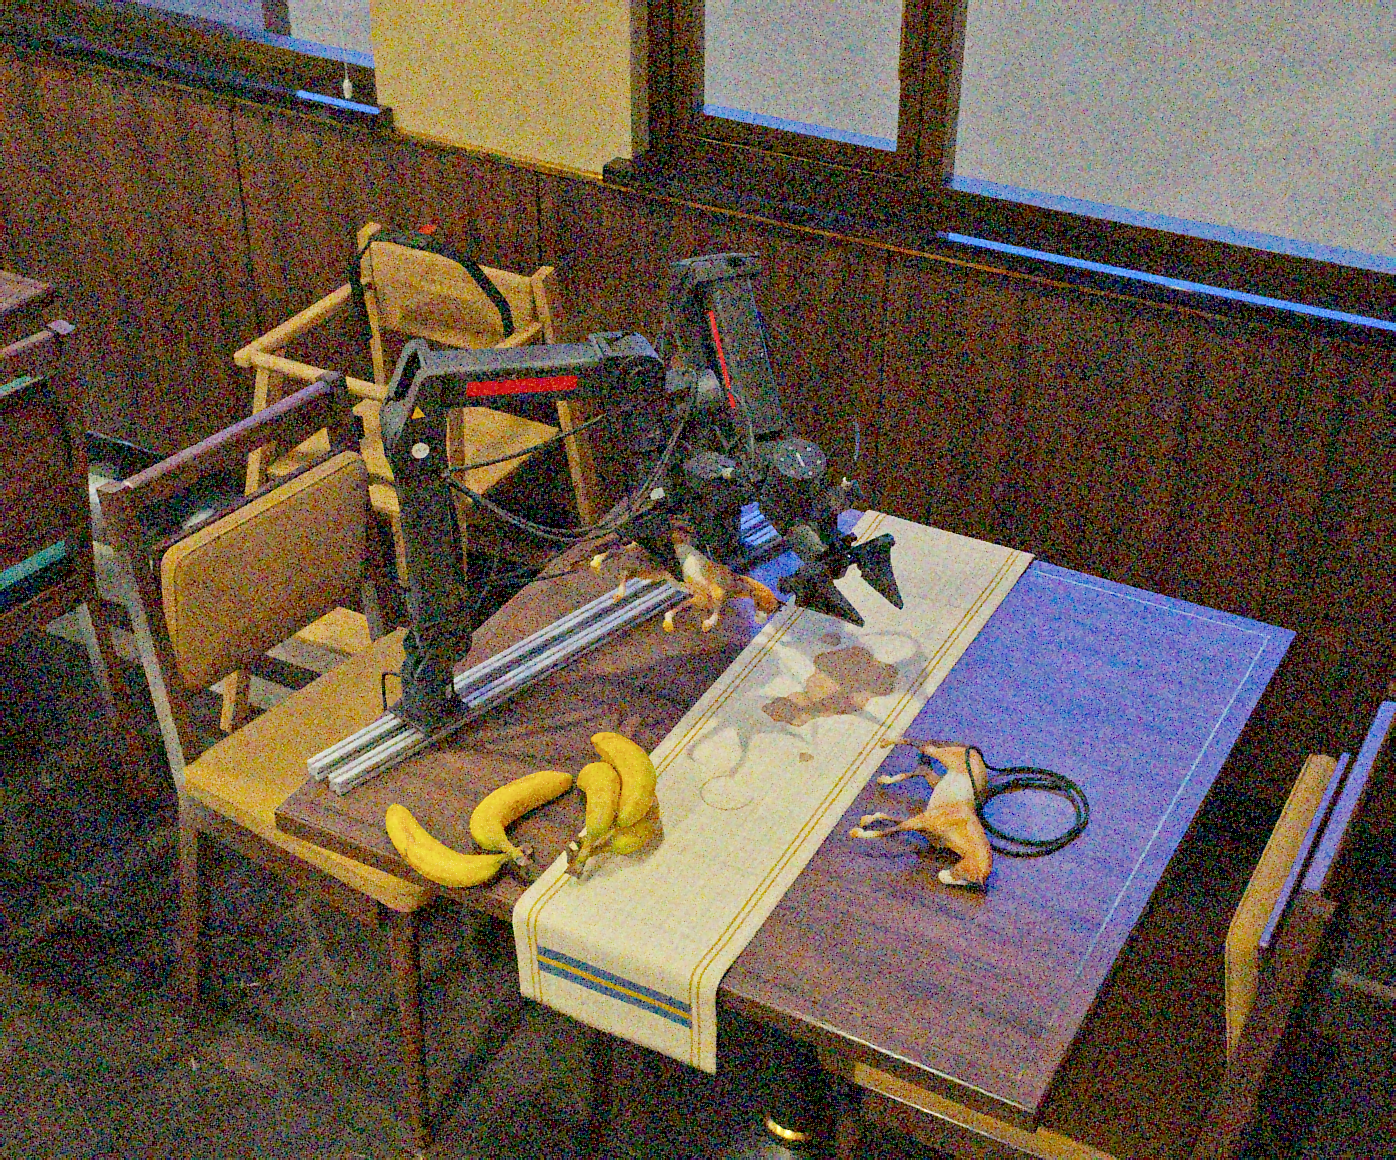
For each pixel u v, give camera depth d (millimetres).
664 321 2618
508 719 2491
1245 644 2623
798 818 2337
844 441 3456
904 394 3354
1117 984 2507
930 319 3264
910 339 3300
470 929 3281
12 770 3619
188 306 4073
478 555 4007
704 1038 2166
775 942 2173
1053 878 2258
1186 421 3134
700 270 2517
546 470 3817
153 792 3547
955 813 2271
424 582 2346
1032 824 2332
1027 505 3341
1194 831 2354
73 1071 3046
